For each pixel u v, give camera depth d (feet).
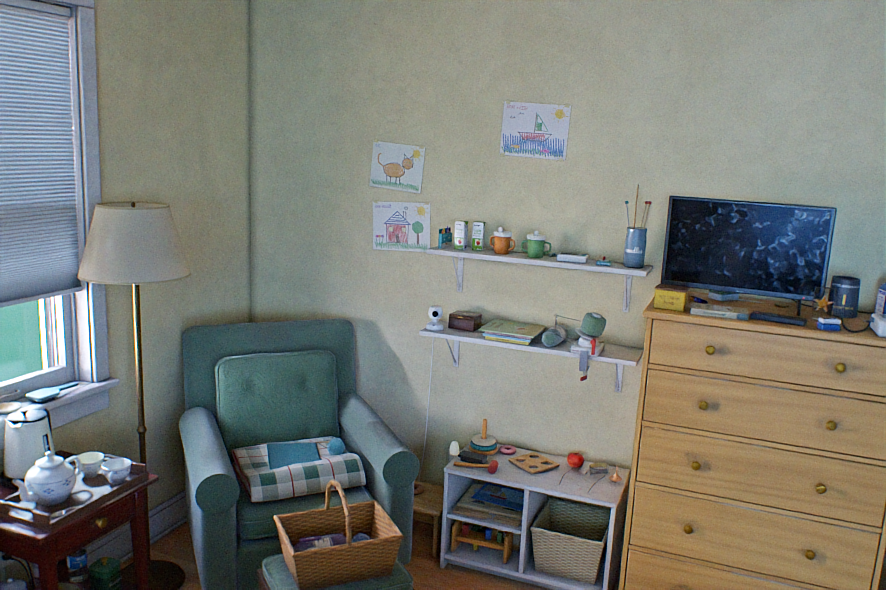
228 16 11.048
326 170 11.478
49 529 7.149
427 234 11.044
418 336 11.387
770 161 9.214
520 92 10.196
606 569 9.582
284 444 10.205
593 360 10.460
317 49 11.189
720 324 8.152
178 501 11.206
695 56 9.321
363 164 11.234
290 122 11.565
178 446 11.148
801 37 8.860
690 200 8.939
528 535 10.085
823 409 7.954
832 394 7.901
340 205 11.492
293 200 11.780
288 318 12.189
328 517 8.438
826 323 7.918
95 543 9.798
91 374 9.460
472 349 11.099
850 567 8.121
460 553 10.458
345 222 11.511
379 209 11.258
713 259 8.946
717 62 9.241
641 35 9.510
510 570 10.096
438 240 10.525
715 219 8.862
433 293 11.175
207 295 11.367
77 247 9.107
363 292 11.603
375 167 11.165
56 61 8.526
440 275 11.085
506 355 10.920
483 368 11.087
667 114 9.559
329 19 11.036
